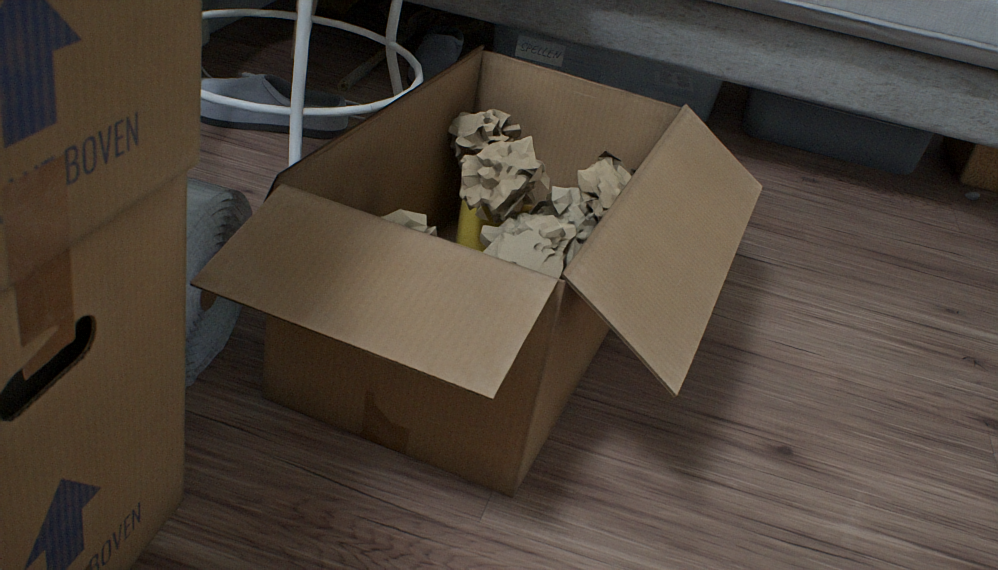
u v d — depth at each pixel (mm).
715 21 1475
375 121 1017
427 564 843
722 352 1201
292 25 1939
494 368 736
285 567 816
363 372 923
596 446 1012
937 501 1029
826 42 1447
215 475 890
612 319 809
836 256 1476
